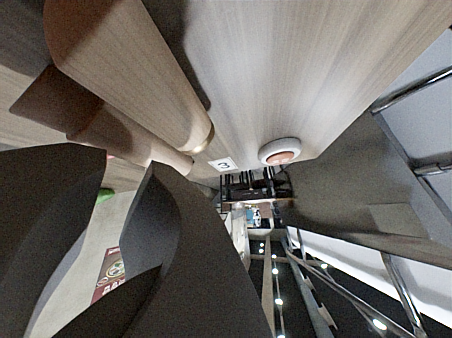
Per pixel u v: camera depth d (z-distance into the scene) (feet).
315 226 1.831
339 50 0.201
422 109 0.892
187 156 0.454
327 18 0.166
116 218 4.509
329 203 1.564
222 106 0.299
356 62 0.220
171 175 0.220
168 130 0.200
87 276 3.581
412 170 0.868
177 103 0.174
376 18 0.168
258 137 0.440
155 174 0.189
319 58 0.211
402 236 0.930
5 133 0.350
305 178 1.998
